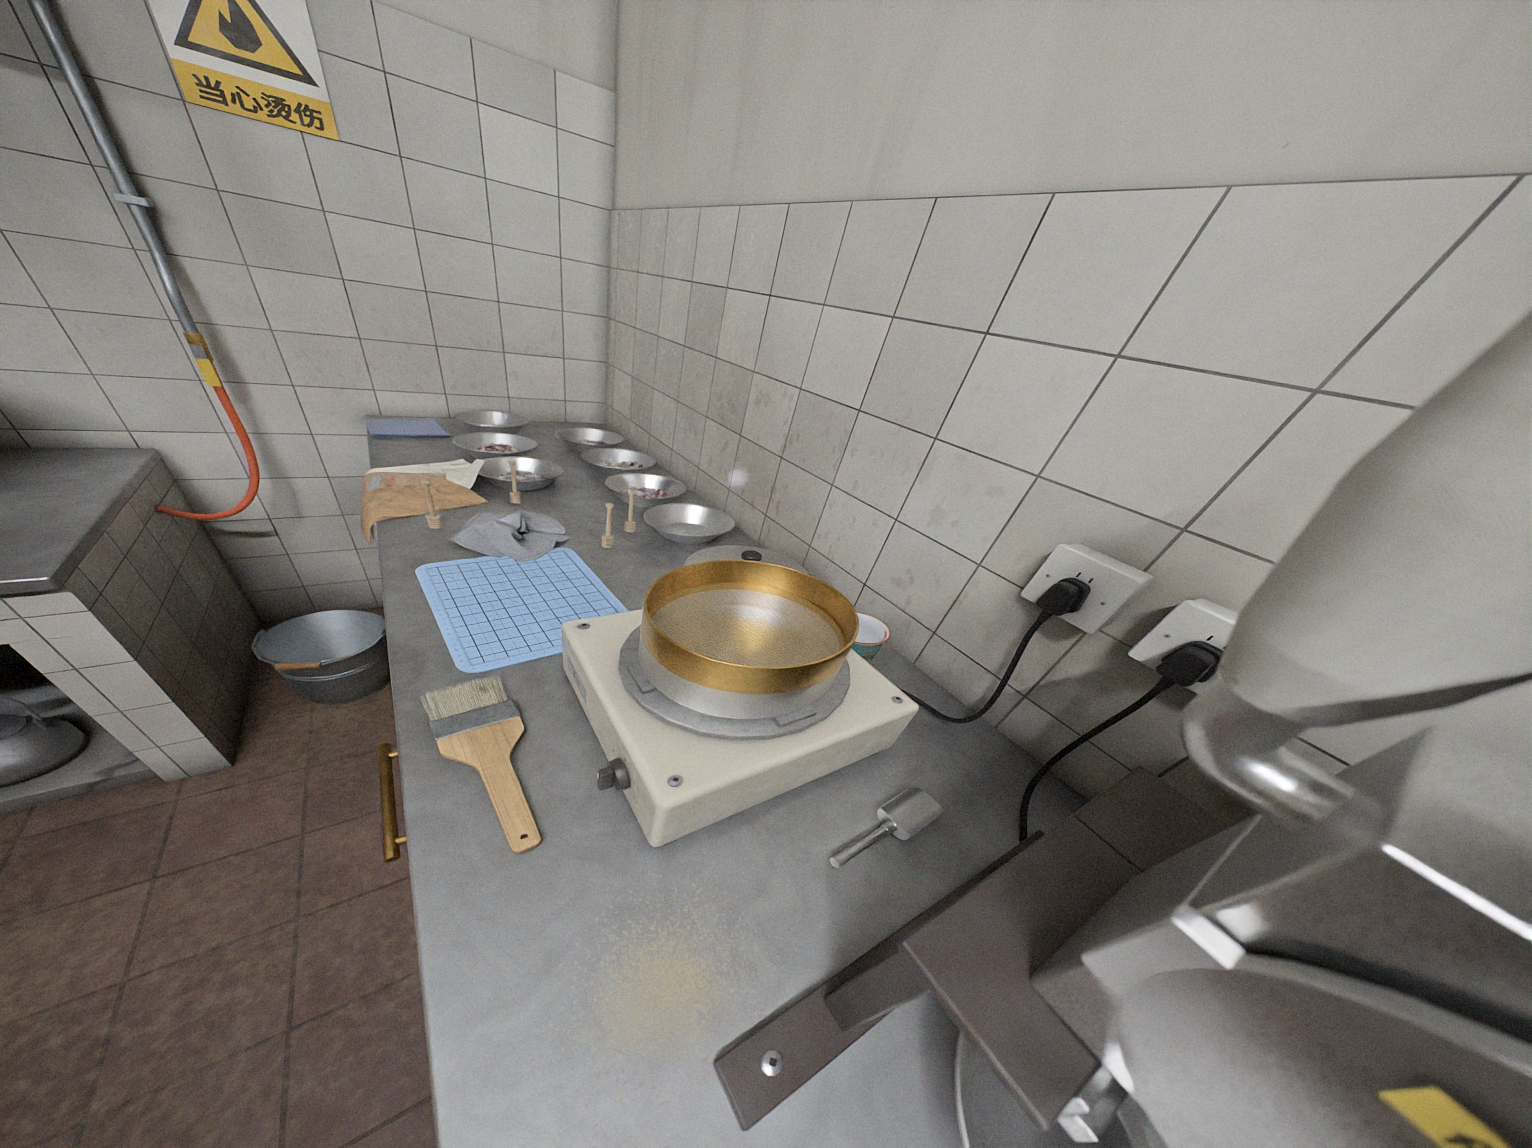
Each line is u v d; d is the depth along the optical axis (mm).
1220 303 399
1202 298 407
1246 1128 160
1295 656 164
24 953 815
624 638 542
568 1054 317
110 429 1113
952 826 513
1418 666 143
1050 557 517
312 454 1323
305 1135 702
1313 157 351
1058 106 466
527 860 414
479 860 408
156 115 881
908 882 453
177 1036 763
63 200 893
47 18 760
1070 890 290
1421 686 147
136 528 1005
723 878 428
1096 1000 215
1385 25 317
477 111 1058
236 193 979
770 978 371
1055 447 524
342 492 1417
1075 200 464
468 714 519
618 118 1154
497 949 358
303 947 881
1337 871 143
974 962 248
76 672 863
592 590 773
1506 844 142
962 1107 281
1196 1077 170
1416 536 134
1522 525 118
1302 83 348
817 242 731
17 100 812
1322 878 146
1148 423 454
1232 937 168
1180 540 454
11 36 775
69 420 1074
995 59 500
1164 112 408
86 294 974
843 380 747
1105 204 446
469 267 1221
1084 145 456
